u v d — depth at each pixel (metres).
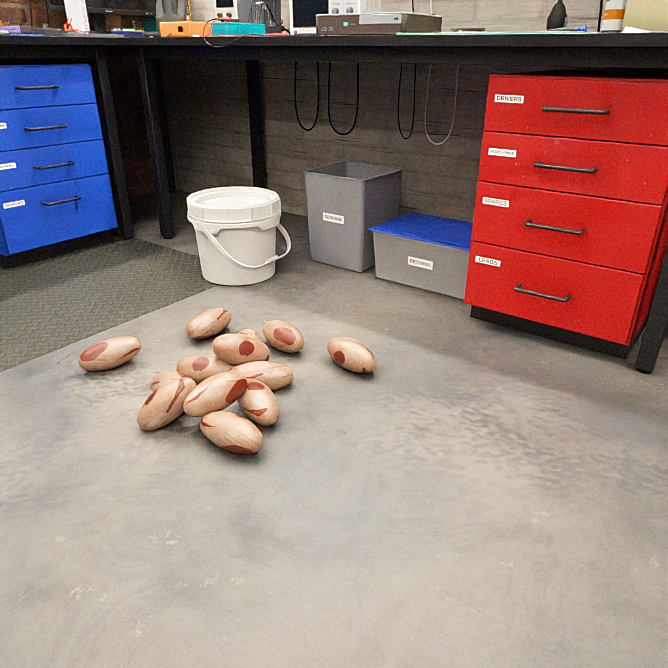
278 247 2.278
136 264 2.088
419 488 1.032
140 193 3.067
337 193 1.945
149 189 3.106
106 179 2.184
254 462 1.094
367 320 1.670
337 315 1.700
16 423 1.203
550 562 0.884
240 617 0.796
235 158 2.841
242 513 0.974
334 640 0.766
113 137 2.171
